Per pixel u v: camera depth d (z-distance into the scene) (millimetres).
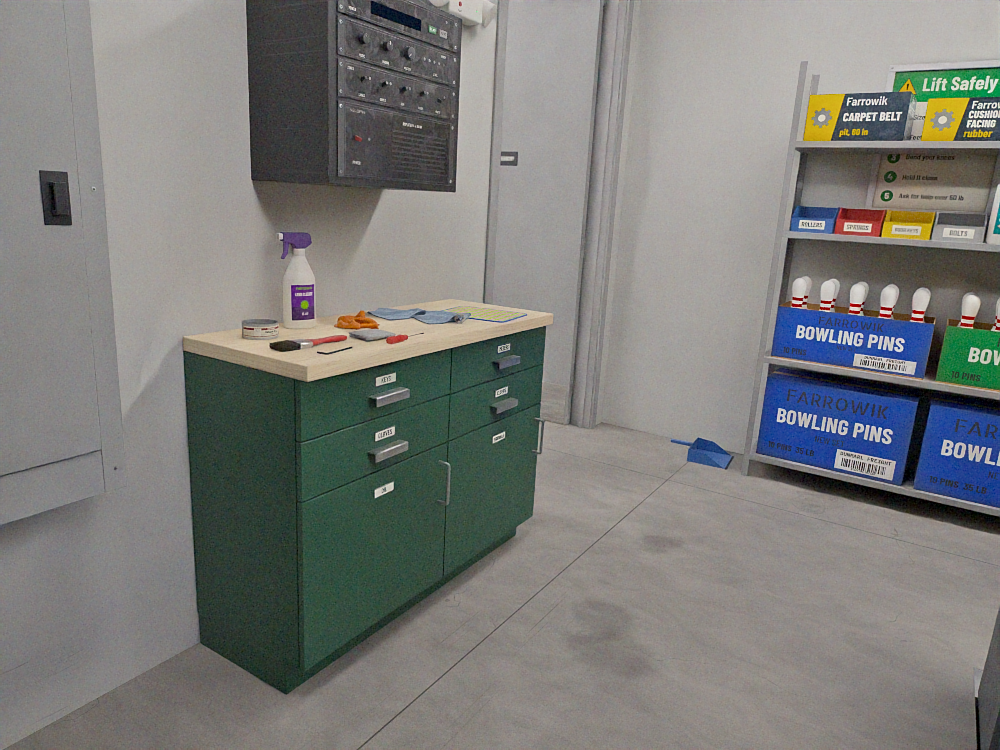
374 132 1837
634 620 2240
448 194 2632
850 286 3432
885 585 2543
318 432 1659
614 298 4115
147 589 1844
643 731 1765
